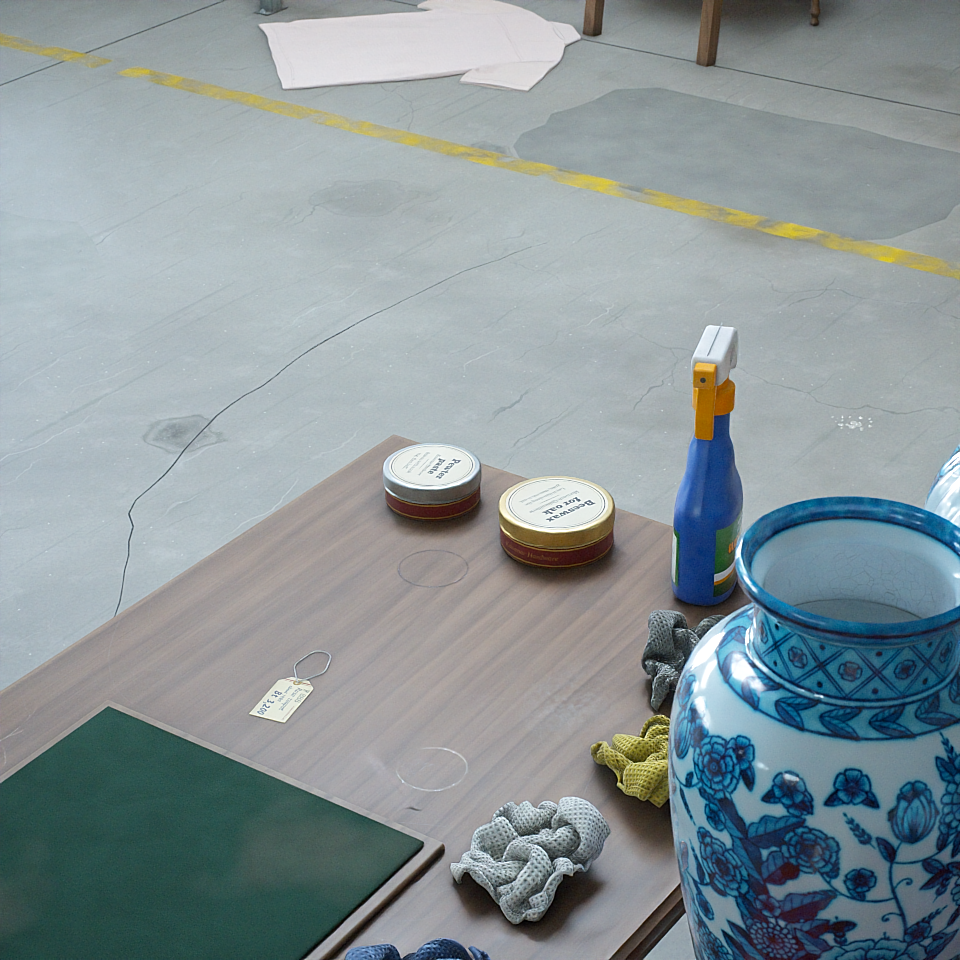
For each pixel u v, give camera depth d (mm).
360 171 4570
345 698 1609
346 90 5022
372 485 1891
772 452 3464
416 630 1688
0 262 4168
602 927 1384
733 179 4500
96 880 1414
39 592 3124
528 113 4870
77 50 5301
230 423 3575
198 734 1572
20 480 3415
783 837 1017
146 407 3630
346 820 1465
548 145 4689
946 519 1062
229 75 5125
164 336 3871
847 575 1091
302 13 5545
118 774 1513
